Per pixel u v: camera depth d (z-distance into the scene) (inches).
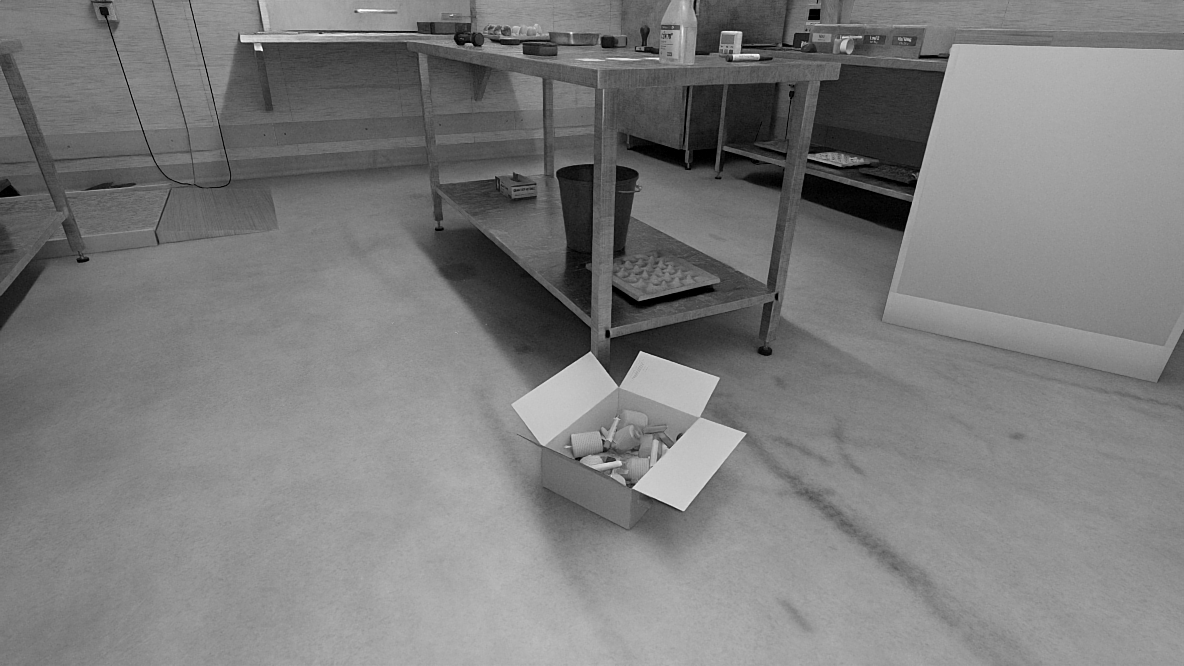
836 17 134.91
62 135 137.35
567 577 45.88
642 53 74.37
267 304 88.61
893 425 63.75
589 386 59.38
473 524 50.58
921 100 138.38
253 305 88.25
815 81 62.45
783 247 70.18
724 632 41.91
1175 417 65.67
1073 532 50.57
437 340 79.34
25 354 74.83
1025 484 55.79
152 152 145.98
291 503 52.50
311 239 114.63
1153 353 71.12
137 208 123.83
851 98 154.47
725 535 49.82
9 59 88.80
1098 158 67.09
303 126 157.99
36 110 133.90
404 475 55.88
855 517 51.81
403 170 167.22
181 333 80.24
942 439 61.70
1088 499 54.12
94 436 60.49
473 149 180.34
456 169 169.10
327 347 77.32
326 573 45.95
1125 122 64.84
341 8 150.28
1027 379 72.36
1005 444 61.08
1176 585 45.89
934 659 40.31
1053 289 73.86
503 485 54.84
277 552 47.69
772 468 57.37
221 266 101.78
